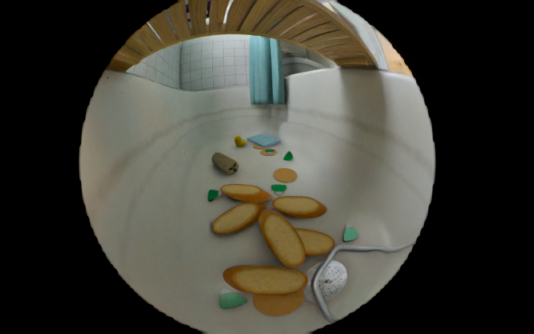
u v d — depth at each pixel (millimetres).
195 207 288
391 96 96
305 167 448
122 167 94
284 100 589
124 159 103
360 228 169
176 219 214
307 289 90
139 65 131
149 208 142
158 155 244
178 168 356
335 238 177
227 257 171
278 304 72
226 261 162
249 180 406
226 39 625
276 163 498
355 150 275
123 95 75
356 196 252
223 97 853
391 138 138
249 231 232
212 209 289
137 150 150
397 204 101
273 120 749
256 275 126
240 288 101
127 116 107
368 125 211
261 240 210
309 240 178
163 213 181
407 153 85
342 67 222
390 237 78
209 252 176
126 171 104
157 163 230
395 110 100
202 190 359
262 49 432
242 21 88
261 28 112
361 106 217
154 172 206
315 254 147
